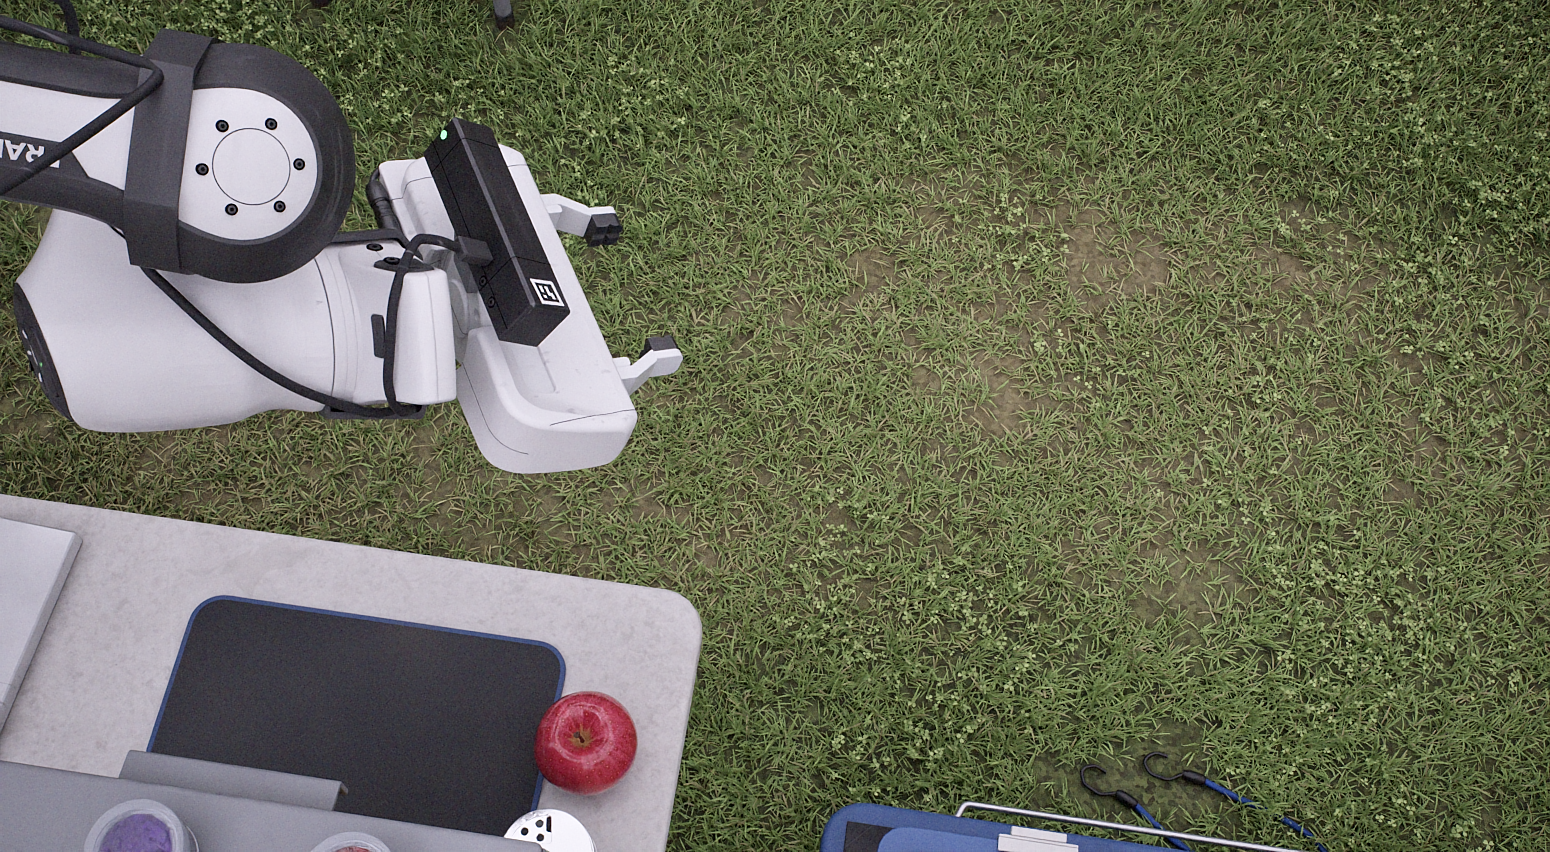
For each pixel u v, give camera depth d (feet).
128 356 2.388
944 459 6.914
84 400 2.393
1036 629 6.560
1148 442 6.959
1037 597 6.634
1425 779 6.255
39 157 1.932
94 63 2.083
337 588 4.089
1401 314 7.199
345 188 2.283
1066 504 6.819
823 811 6.230
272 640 4.014
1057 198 7.527
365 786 3.852
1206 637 6.548
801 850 6.132
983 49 7.855
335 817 2.511
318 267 2.551
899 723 6.366
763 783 6.276
